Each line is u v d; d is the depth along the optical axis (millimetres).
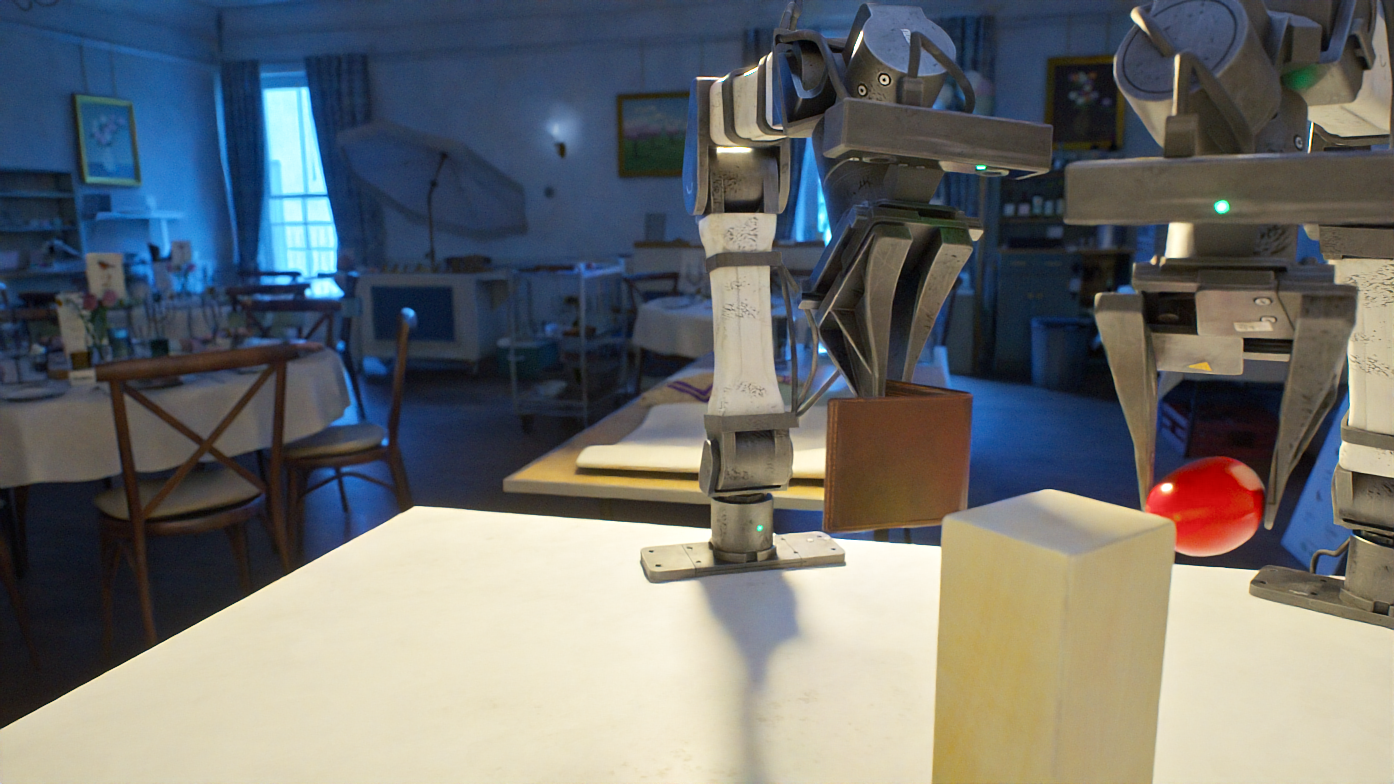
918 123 496
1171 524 403
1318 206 363
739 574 911
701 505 3981
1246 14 400
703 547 957
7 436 2292
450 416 5860
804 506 1483
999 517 411
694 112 860
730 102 806
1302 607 814
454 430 5465
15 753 609
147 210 8019
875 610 823
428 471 4570
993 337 7504
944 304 7557
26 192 6960
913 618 806
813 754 603
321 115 8702
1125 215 400
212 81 8929
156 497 2322
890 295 541
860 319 575
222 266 9128
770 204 879
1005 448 4898
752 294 879
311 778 581
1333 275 397
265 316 4853
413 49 8550
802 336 4174
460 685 698
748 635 777
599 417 5782
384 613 828
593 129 8282
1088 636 376
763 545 921
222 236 9132
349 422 5715
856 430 471
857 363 579
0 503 2456
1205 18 413
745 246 877
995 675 398
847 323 576
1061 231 7408
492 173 7065
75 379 2571
